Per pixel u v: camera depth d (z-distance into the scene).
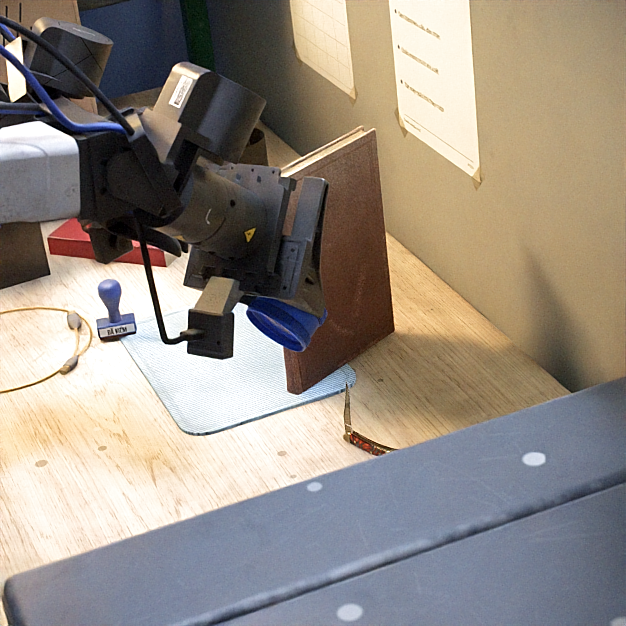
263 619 0.797
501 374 1.579
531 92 1.470
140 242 1.127
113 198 1.044
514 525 0.844
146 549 0.863
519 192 1.557
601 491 0.863
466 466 0.899
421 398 1.555
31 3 1.938
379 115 1.874
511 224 1.597
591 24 1.327
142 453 1.524
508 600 0.788
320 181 1.184
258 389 1.601
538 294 1.581
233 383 1.618
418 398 1.556
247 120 1.099
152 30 2.884
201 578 0.834
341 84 1.972
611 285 1.424
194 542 0.864
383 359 1.634
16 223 1.866
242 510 0.886
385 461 0.913
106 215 1.045
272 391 1.594
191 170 1.088
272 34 2.190
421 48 1.693
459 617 0.781
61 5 1.954
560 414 0.937
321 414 1.550
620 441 0.904
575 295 1.501
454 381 1.577
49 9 1.950
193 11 2.407
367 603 0.799
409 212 1.868
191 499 1.443
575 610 0.775
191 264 1.231
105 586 0.837
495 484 0.880
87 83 1.004
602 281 1.439
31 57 1.359
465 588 0.801
